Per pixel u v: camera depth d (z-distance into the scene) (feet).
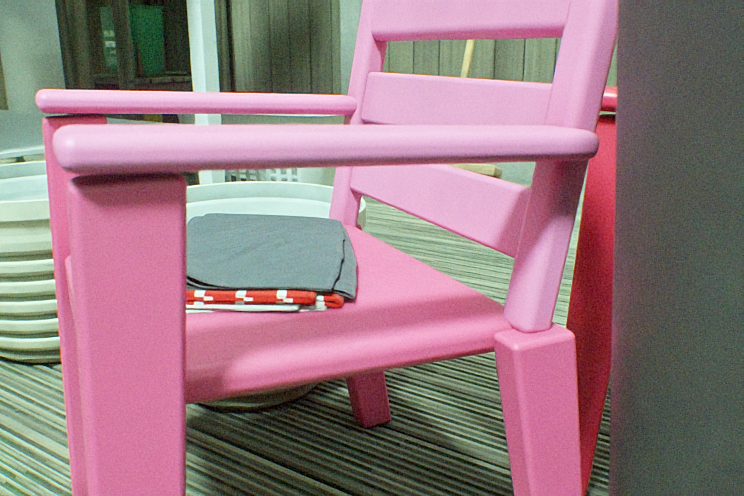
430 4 1.916
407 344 1.413
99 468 1.102
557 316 3.779
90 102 1.924
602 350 2.057
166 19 10.005
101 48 10.961
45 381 3.071
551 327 1.527
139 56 8.882
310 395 2.940
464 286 1.758
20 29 10.628
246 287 1.514
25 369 3.197
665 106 0.856
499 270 4.559
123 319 1.060
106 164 0.964
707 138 0.796
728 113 0.763
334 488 2.364
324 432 2.672
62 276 2.038
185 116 6.654
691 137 0.818
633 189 0.964
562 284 4.286
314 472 2.411
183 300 1.098
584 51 1.379
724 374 0.836
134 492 1.139
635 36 0.915
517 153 1.272
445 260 4.776
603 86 1.409
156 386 1.110
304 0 8.580
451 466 2.436
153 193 1.032
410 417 2.762
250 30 9.189
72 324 2.085
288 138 1.078
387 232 5.535
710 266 0.825
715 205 0.802
